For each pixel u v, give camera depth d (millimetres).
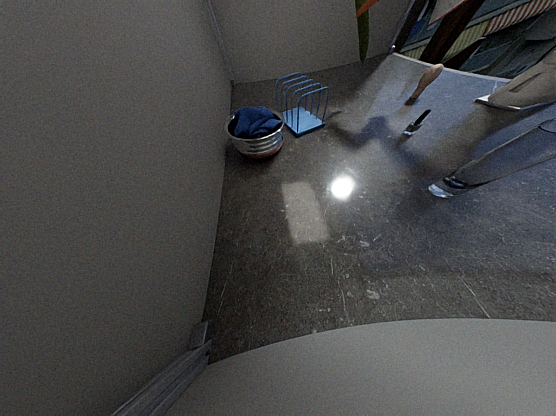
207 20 796
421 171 464
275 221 393
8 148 136
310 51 1008
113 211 174
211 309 290
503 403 133
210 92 567
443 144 525
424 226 361
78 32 205
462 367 162
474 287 294
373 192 429
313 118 684
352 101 784
